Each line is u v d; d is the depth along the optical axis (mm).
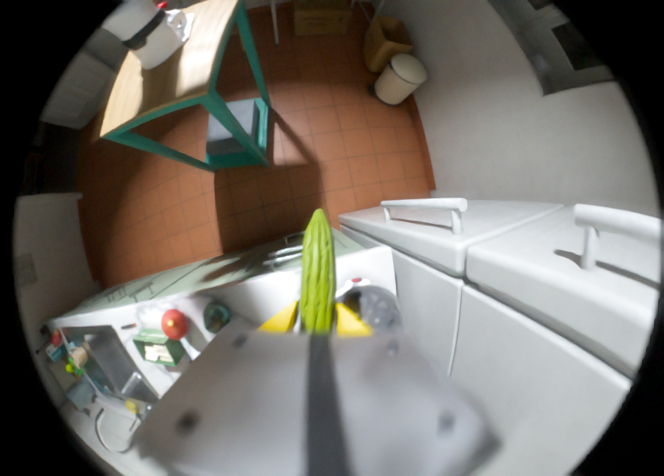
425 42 720
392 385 60
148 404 380
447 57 658
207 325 334
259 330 95
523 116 454
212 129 821
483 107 641
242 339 80
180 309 354
